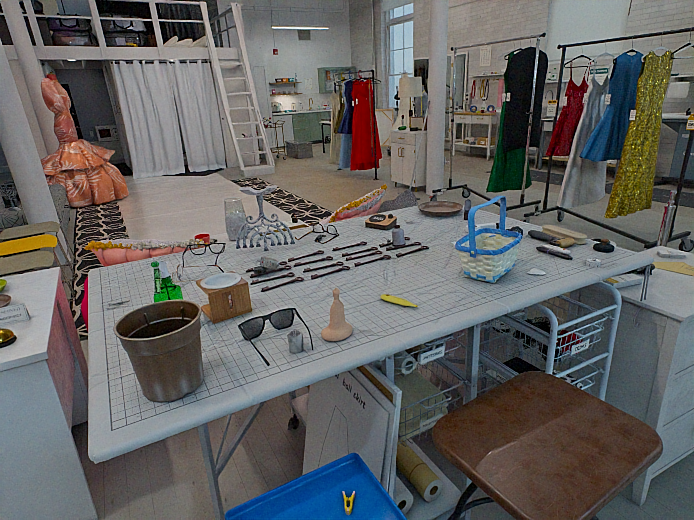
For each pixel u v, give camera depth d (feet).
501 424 3.658
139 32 27.753
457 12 31.144
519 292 4.232
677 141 19.564
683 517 5.488
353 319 3.898
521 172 16.790
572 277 4.490
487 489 3.144
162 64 28.626
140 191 25.460
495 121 28.647
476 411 3.811
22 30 22.620
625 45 22.290
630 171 12.683
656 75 11.923
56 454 5.310
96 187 22.416
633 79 12.656
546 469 3.233
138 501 6.038
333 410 4.693
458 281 4.529
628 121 13.009
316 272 4.937
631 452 3.351
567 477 3.165
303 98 43.231
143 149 29.400
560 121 13.932
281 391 3.071
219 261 5.417
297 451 6.672
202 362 3.163
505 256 4.350
